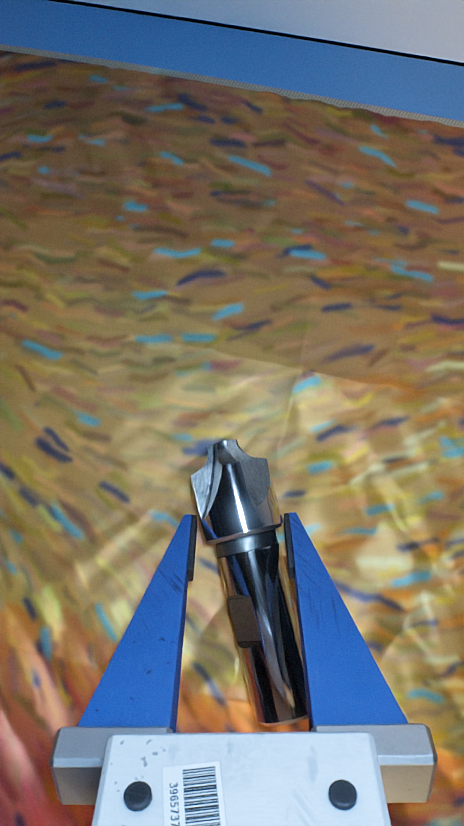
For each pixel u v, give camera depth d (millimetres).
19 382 300
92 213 318
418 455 286
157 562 280
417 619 271
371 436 288
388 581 274
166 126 327
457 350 296
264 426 291
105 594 277
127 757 150
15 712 268
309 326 301
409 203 313
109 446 292
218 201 317
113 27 343
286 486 285
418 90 328
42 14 347
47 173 324
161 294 307
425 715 262
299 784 143
